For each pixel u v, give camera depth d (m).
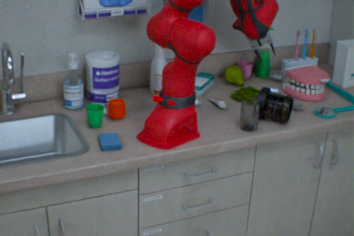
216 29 2.404
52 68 2.169
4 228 1.732
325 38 2.673
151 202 1.931
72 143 1.974
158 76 2.204
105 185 1.827
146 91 2.296
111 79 2.120
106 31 2.203
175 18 1.827
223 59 2.454
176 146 1.880
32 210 1.750
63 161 1.764
